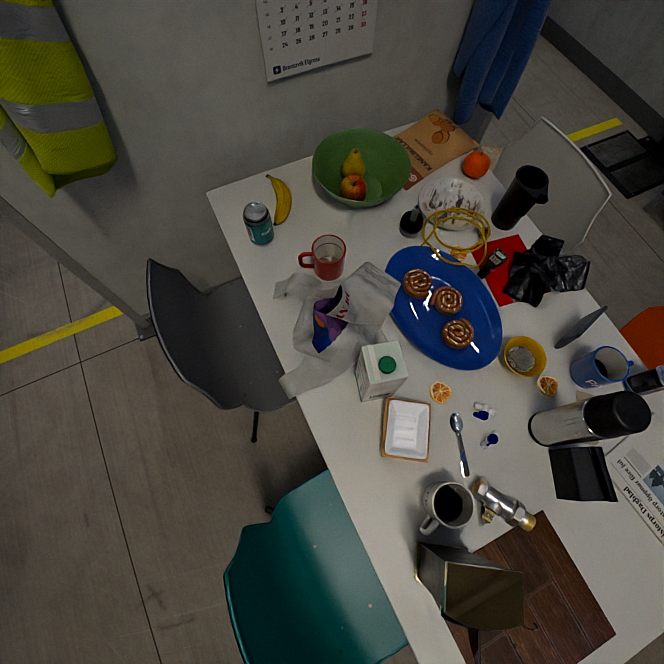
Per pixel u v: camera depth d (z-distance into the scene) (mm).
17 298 1691
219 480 1426
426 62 1075
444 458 785
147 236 1184
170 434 1485
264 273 941
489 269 891
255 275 938
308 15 808
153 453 1455
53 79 619
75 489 1396
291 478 1435
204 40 772
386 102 1143
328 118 1100
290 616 814
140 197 1044
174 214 1156
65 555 1311
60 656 1194
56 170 712
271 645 678
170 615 1254
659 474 773
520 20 953
